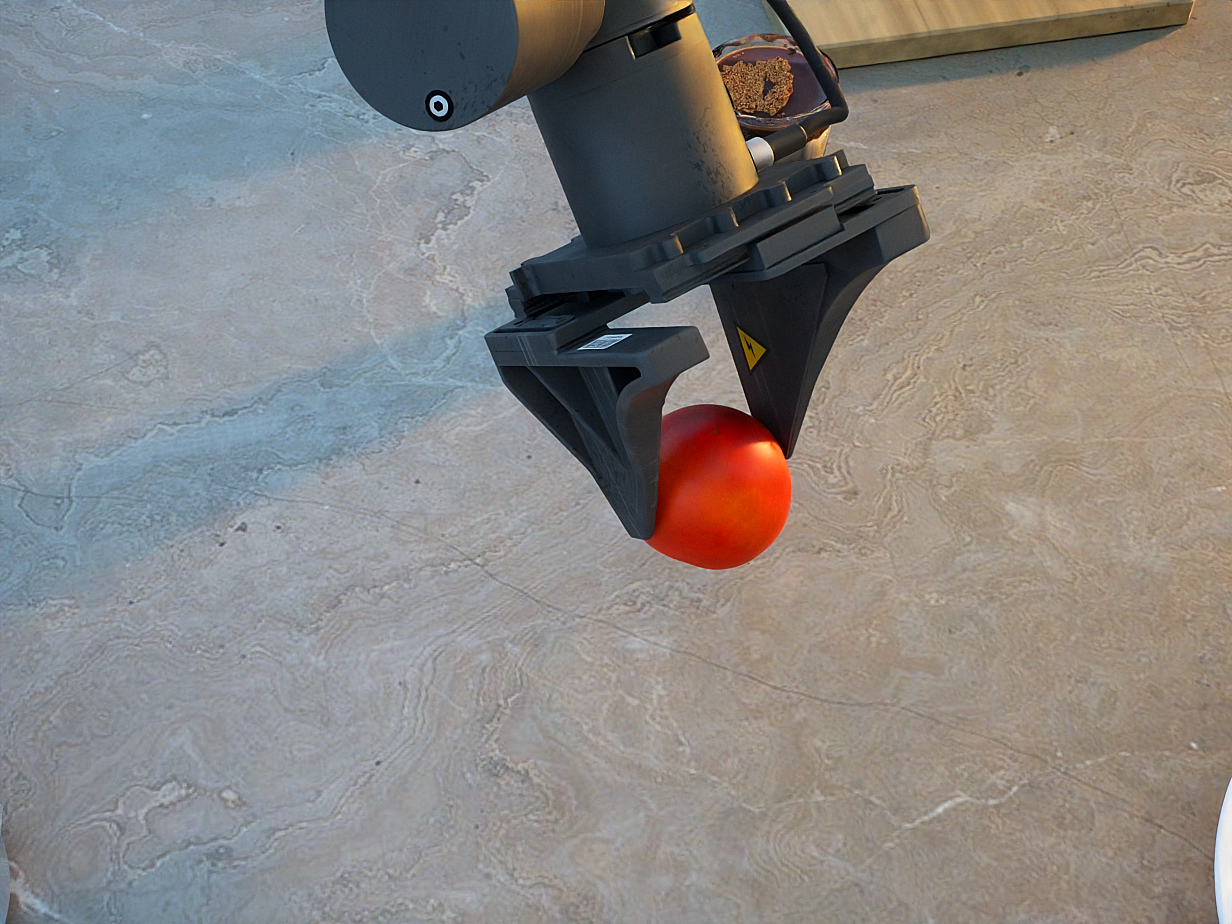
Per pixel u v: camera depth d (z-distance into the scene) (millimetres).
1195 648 656
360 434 721
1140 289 771
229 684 647
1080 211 802
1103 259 782
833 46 852
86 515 696
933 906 593
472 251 787
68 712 640
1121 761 627
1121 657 654
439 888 597
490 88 465
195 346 751
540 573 678
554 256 568
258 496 701
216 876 600
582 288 550
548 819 613
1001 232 793
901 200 539
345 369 743
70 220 800
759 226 517
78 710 641
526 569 679
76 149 829
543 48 472
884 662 653
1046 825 611
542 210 803
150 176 818
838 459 712
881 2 871
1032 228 795
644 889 597
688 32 531
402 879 599
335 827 611
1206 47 874
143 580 676
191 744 632
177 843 608
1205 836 609
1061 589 673
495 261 783
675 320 760
